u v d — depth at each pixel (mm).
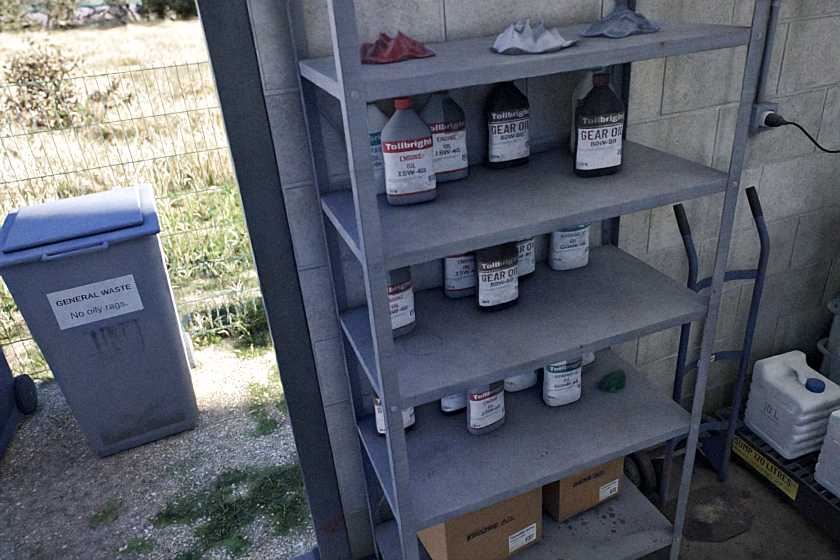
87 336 2409
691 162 1525
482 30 1522
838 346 2151
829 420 1965
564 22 1591
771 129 1938
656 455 2439
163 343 2557
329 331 1712
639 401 1829
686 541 2078
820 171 2164
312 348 1720
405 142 1343
